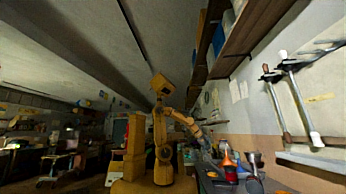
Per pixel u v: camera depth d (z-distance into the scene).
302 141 0.500
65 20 1.448
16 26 1.317
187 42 1.854
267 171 0.768
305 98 0.501
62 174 2.748
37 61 2.234
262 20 0.613
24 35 1.395
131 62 2.341
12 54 2.025
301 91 0.515
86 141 5.761
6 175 2.912
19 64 2.313
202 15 1.121
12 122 3.341
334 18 0.407
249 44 0.782
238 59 0.945
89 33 1.643
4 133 3.240
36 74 2.707
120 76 2.903
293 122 0.560
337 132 0.406
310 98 0.482
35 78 2.895
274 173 0.711
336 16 0.402
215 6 0.872
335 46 0.396
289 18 0.564
